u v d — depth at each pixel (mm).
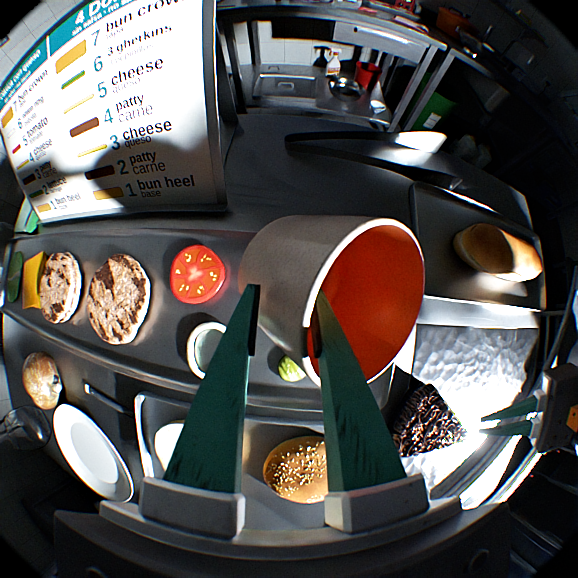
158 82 124
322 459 196
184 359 233
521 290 244
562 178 914
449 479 210
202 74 126
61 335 233
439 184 241
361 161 253
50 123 116
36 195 204
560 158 510
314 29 810
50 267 216
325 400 64
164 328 237
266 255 106
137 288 227
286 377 226
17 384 217
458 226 254
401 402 224
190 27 82
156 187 228
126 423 223
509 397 225
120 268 230
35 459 428
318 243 81
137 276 229
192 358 227
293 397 229
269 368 233
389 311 130
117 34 62
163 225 253
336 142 268
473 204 247
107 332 220
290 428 225
